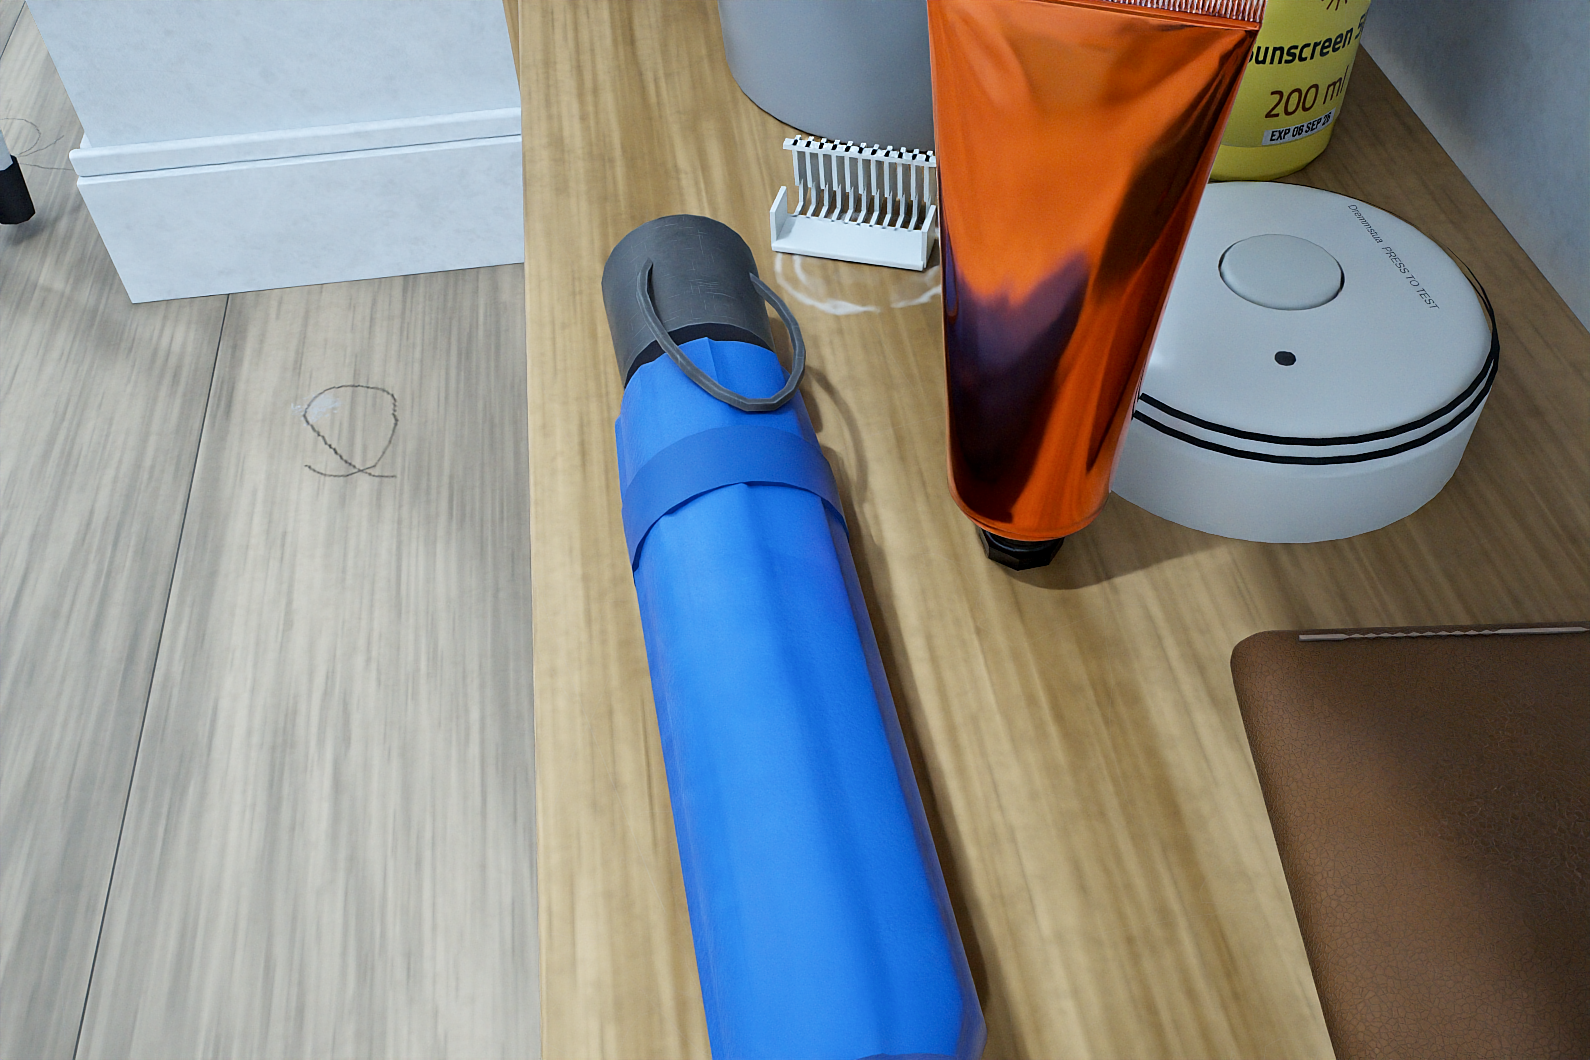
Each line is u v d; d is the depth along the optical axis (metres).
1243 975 0.298
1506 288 0.442
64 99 0.939
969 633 0.359
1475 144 0.511
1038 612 0.363
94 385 0.751
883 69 0.476
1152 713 0.342
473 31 0.720
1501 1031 0.270
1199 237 0.397
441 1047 0.508
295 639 0.633
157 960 0.534
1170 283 0.303
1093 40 0.272
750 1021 0.250
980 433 0.336
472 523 0.677
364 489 0.694
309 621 0.640
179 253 0.776
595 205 0.486
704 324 0.371
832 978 0.247
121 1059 0.510
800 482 0.331
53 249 0.831
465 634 0.632
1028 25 0.275
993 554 0.373
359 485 0.696
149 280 0.786
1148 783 0.329
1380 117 0.506
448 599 0.646
